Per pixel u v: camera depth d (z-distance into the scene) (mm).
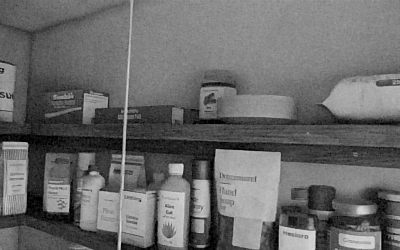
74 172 1196
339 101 588
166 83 1084
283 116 674
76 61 1384
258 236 727
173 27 1084
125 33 1218
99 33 1307
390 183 698
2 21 1462
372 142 529
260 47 897
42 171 1476
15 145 1153
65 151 1384
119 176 1038
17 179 1134
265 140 636
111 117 993
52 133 1060
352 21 765
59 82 1446
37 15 1376
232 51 947
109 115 999
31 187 1521
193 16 1039
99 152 1256
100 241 890
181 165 823
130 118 945
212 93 848
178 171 817
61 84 1436
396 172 693
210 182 876
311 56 815
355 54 756
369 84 563
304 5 834
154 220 867
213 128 706
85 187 975
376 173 714
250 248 728
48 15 1372
